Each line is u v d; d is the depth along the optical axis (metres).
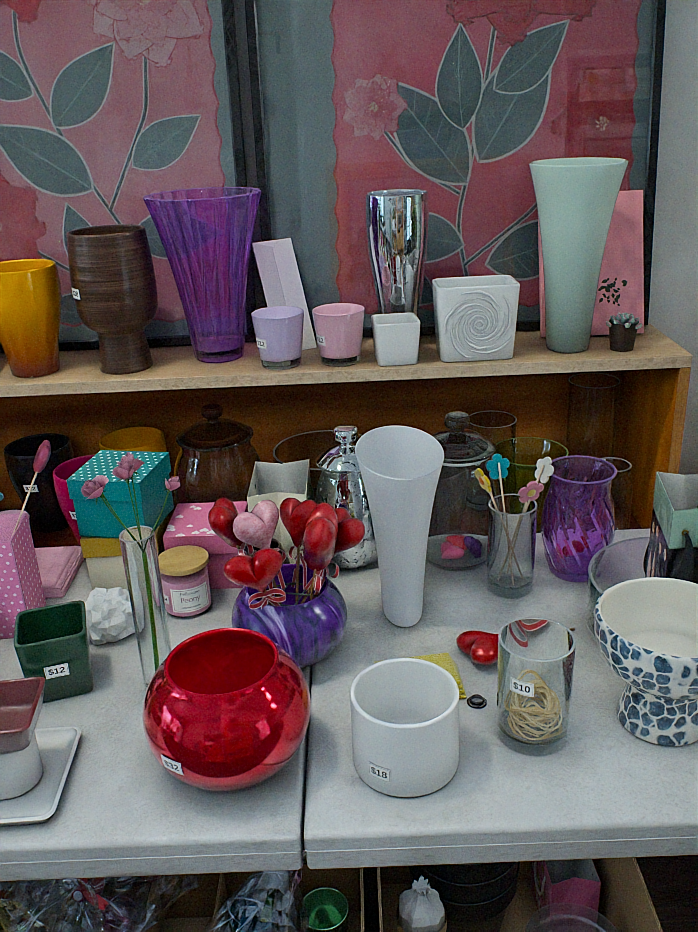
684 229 1.596
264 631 1.043
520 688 0.907
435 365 1.380
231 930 1.408
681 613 1.003
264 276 1.472
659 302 1.650
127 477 0.958
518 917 1.585
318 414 1.713
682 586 0.994
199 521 1.291
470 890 1.405
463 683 1.059
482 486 1.185
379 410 1.710
